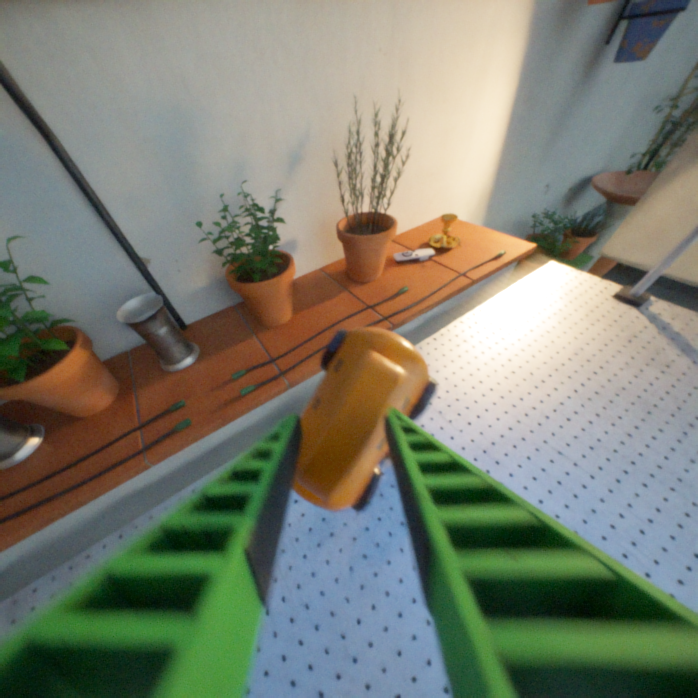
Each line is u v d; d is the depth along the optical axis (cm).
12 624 36.9
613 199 120.6
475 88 68.3
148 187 46.1
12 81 30.6
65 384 43.0
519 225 127.8
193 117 43.7
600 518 37.8
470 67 64.0
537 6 63.5
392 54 53.6
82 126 38.1
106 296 52.8
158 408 49.9
